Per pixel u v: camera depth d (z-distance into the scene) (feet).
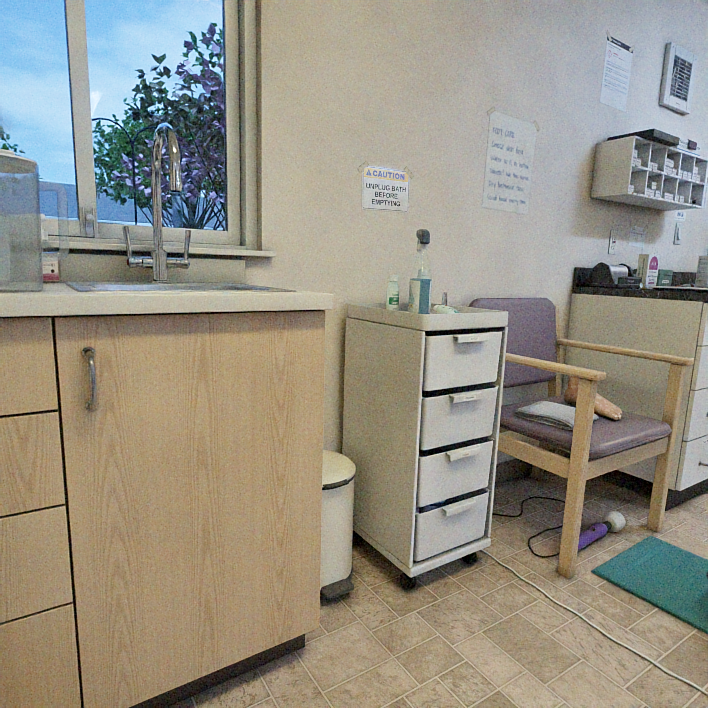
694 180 8.022
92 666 2.969
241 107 4.710
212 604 3.340
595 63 7.100
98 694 3.016
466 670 3.938
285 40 4.621
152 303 2.746
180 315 2.919
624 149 7.057
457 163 5.998
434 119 5.704
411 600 4.752
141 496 2.965
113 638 3.011
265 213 4.785
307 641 4.192
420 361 4.337
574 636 4.344
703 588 5.020
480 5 5.802
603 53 7.161
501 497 6.987
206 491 3.186
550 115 6.760
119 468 2.870
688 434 6.431
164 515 3.060
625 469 7.149
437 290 6.152
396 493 4.767
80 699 2.965
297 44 4.689
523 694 3.729
